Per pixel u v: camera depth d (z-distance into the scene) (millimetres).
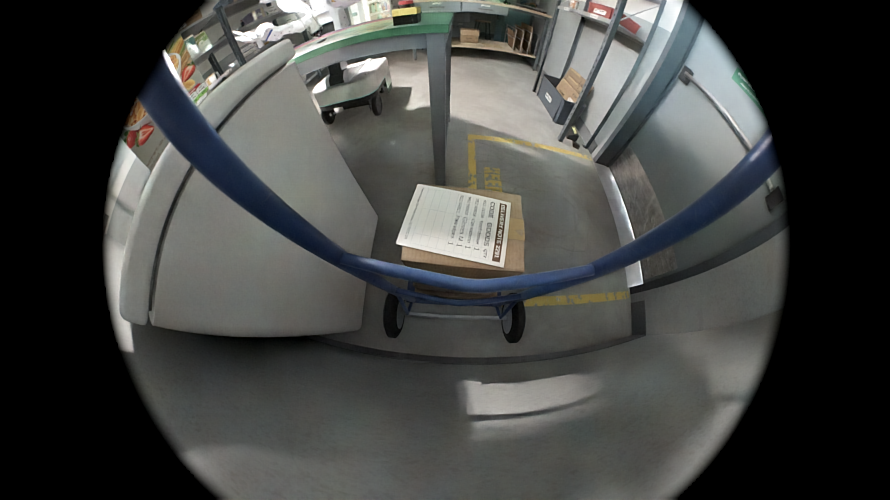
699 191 374
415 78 1560
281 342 465
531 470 99
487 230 382
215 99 84
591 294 813
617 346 589
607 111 872
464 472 111
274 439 82
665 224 102
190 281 102
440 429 208
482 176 1051
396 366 540
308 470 65
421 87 1466
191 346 118
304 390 233
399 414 243
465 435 192
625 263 160
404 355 689
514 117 1287
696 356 152
